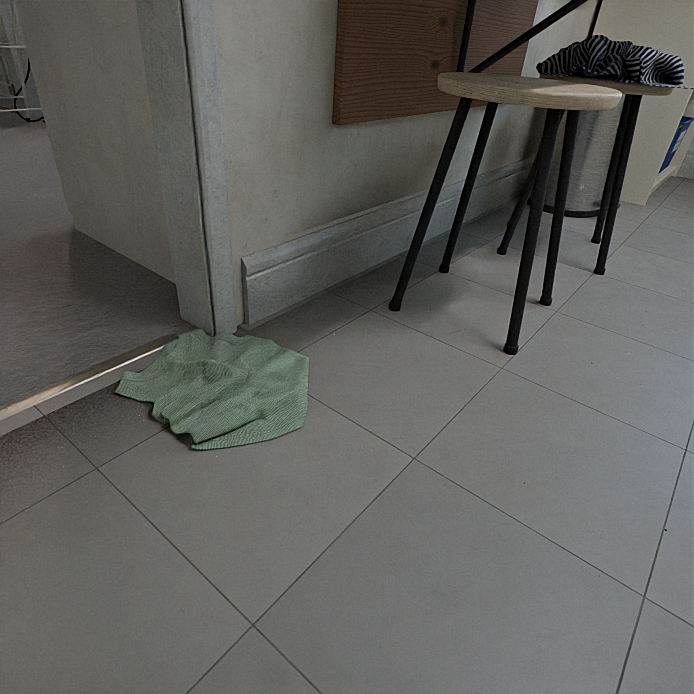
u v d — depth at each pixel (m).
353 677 0.450
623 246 1.490
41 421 0.697
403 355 0.904
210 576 0.522
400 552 0.561
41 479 0.613
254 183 0.841
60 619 0.475
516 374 0.878
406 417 0.759
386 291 1.121
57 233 1.273
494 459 0.696
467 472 0.672
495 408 0.793
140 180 1.001
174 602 0.496
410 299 1.096
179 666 0.448
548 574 0.551
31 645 0.454
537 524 0.607
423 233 0.955
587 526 0.610
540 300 1.121
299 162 0.906
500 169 1.657
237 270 0.892
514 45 1.052
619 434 0.760
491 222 1.598
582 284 1.231
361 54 0.891
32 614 0.477
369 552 0.559
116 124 0.974
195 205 0.778
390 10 0.905
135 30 0.821
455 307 1.079
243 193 0.831
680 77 1.070
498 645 0.483
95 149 1.067
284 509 0.600
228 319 0.902
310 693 0.437
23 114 2.459
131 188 1.037
